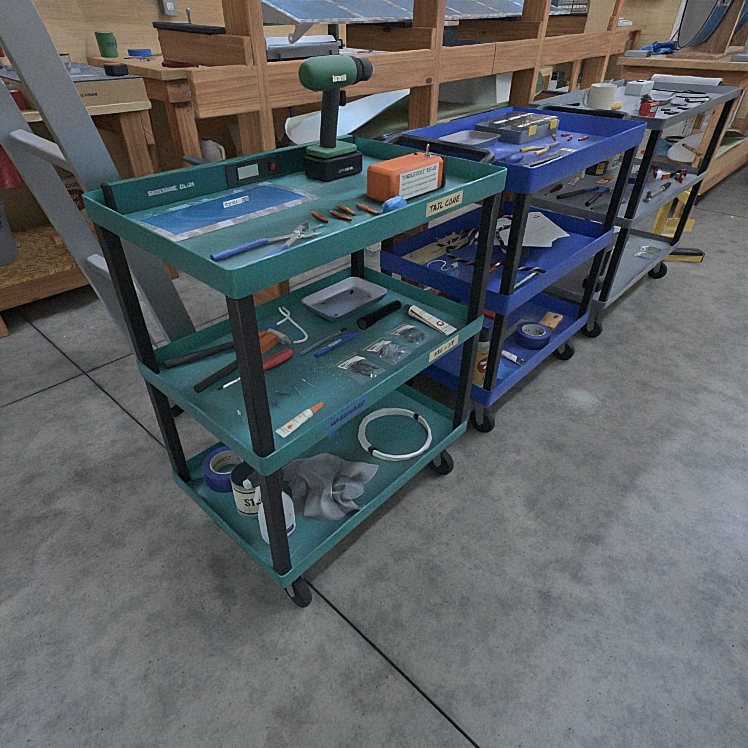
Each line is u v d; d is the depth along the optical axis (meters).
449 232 1.835
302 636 1.149
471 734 1.003
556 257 1.678
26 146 1.067
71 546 1.336
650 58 3.113
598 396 1.857
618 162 2.582
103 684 1.072
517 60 1.809
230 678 1.080
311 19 1.286
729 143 4.091
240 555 1.313
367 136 1.606
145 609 1.199
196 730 1.006
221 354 1.168
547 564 1.300
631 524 1.403
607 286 1.985
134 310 1.006
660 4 5.676
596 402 1.829
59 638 1.148
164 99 2.297
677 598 1.234
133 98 2.112
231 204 0.954
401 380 1.075
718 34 3.094
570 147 1.544
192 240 0.828
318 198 1.009
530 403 1.821
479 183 0.989
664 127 1.658
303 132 1.612
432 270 1.470
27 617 1.186
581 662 1.112
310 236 0.834
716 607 1.218
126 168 2.903
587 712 1.037
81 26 2.510
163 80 2.198
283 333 1.244
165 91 2.264
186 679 1.078
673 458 1.608
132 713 1.030
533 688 1.069
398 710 1.034
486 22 1.940
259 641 1.140
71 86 0.840
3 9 0.749
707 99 2.034
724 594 1.245
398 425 1.482
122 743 0.990
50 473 1.538
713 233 3.165
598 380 1.936
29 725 1.016
